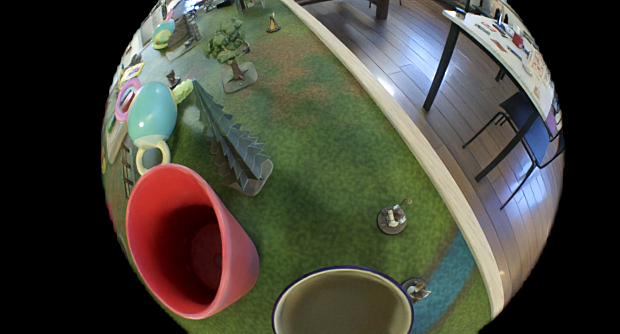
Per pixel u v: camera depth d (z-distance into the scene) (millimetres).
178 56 341
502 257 884
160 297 68
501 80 1638
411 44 1796
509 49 669
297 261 176
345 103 257
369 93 260
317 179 213
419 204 198
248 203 201
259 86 275
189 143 236
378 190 206
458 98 1469
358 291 153
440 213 192
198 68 311
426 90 1497
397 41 1810
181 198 142
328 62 295
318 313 144
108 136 242
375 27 1935
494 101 1477
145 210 115
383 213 190
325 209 199
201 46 351
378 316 136
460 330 120
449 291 152
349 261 175
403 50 1738
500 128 1340
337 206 200
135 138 173
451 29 851
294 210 198
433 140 1290
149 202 119
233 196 204
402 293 107
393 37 1845
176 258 142
